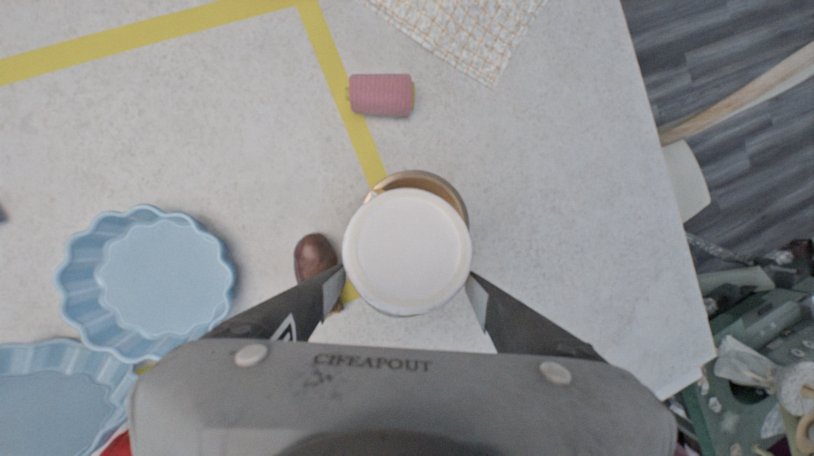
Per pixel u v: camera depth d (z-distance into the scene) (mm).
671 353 572
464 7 440
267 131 424
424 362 53
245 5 409
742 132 1694
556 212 511
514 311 101
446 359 55
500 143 486
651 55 1558
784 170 1768
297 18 422
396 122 455
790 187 1784
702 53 1615
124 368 391
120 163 394
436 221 157
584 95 508
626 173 531
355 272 142
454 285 143
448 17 438
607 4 506
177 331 412
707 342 587
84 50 379
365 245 149
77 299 366
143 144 397
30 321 385
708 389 788
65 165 383
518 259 503
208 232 378
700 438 837
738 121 1684
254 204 426
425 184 434
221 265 417
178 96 401
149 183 401
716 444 805
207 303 417
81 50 378
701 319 581
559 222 513
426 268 147
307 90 430
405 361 54
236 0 407
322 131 437
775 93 699
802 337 785
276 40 419
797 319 839
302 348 56
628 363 555
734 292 933
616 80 517
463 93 471
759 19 1673
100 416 346
